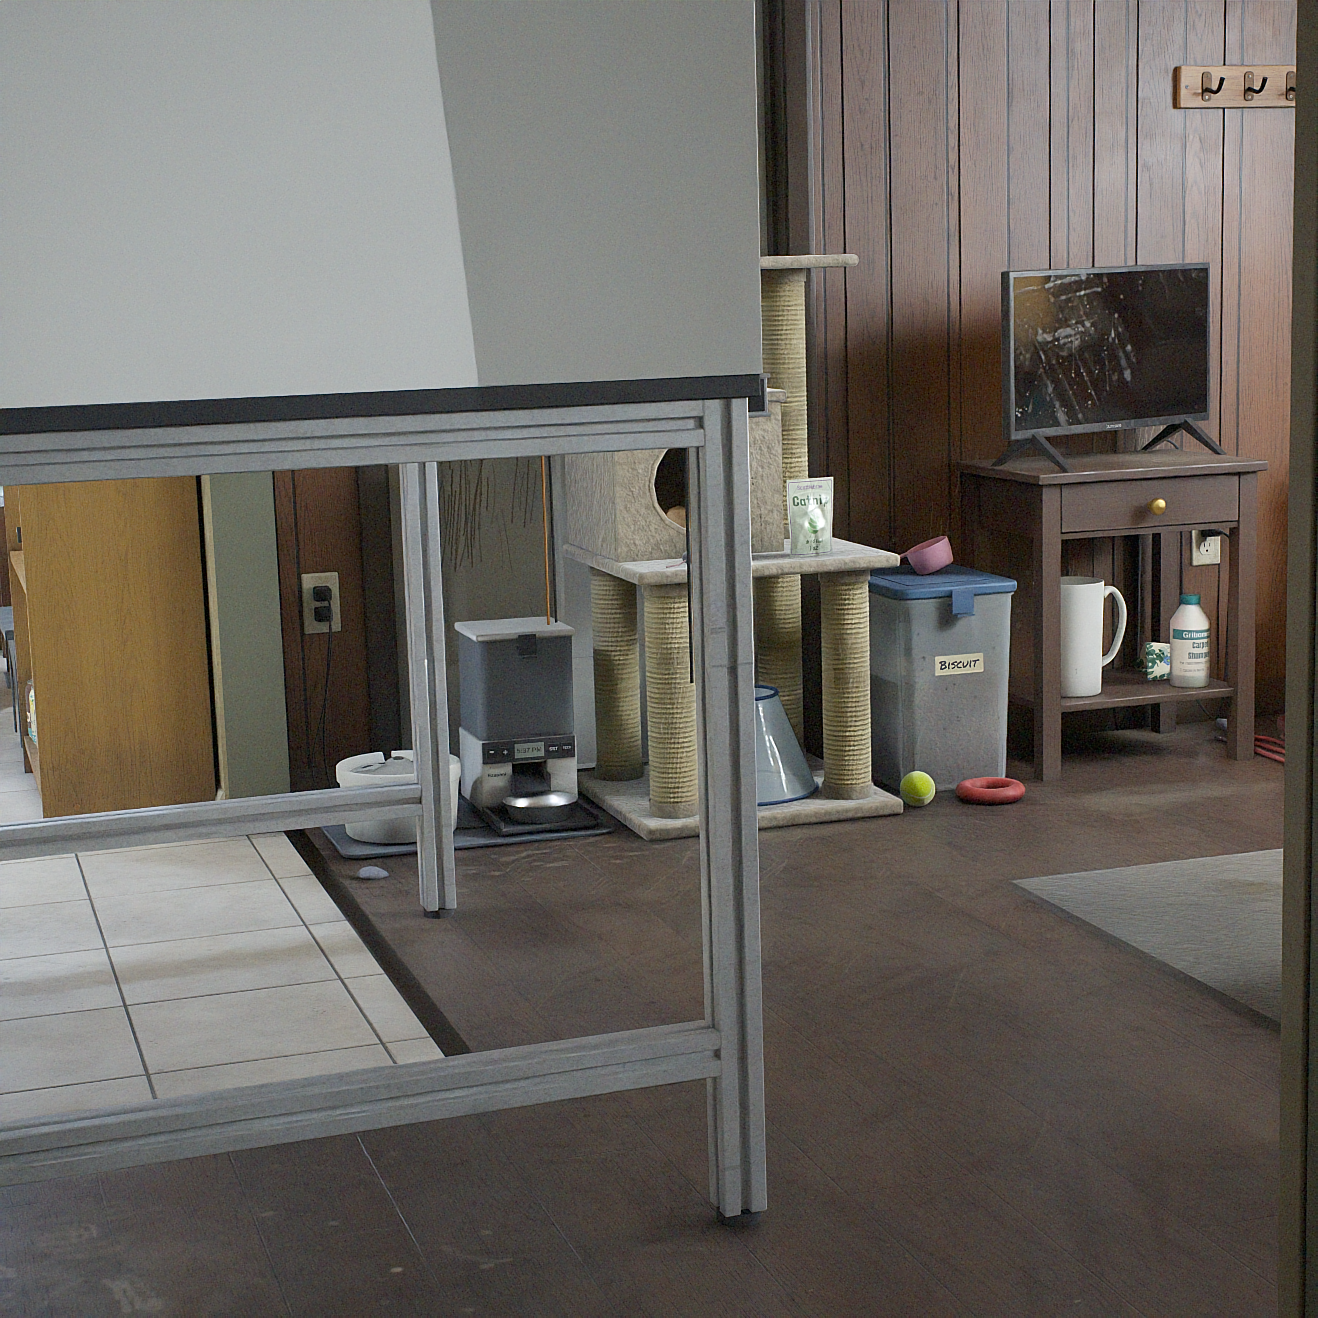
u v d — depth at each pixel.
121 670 4.199
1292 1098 0.973
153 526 4.179
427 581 3.592
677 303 2.265
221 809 3.524
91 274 2.075
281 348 2.142
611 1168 2.628
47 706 4.168
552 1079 2.370
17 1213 2.554
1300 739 0.946
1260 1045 2.973
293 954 3.500
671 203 2.249
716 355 2.287
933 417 4.732
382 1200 2.557
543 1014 3.180
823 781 4.325
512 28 2.171
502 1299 2.302
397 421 2.205
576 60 2.196
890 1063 2.945
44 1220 2.533
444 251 2.180
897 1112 2.775
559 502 4.593
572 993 3.269
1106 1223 2.440
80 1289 2.356
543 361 2.228
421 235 2.170
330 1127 2.285
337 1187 2.598
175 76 2.075
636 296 2.250
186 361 2.114
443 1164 2.655
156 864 4.068
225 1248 2.444
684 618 4.115
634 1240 2.432
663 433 2.297
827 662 4.244
